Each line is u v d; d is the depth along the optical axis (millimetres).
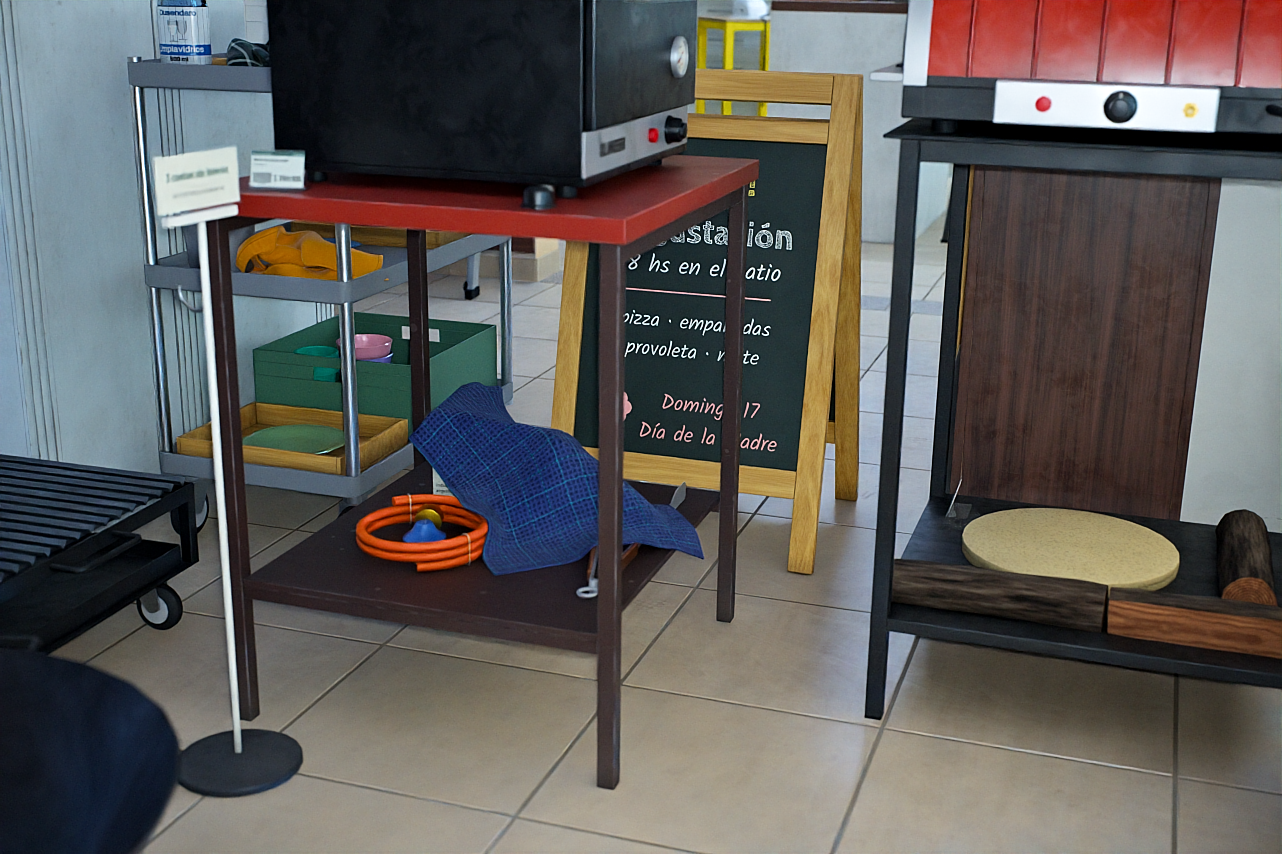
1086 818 1974
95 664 2362
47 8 2569
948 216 6019
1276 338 2512
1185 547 2459
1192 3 1834
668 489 2513
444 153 1950
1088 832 1942
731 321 2395
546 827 1936
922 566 2225
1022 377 2665
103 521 2273
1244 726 2219
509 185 2041
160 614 2463
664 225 1978
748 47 7990
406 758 2098
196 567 2741
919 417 3715
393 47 1933
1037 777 2072
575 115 1879
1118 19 1859
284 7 1966
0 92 2487
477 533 2189
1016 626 2156
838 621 2554
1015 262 2615
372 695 2275
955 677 2359
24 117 2542
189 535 2470
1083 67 1881
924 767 2093
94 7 2680
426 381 2612
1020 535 2433
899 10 5761
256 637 2463
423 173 1967
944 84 1939
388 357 3262
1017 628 2149
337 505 3061
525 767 2079
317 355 3144
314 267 2762
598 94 1877
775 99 2712
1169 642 2111
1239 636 2083
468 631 2031
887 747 2145
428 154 1958
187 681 2311
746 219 2359
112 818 1355
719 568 2519
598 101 1880
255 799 1991
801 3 5870
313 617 2540
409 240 2538
